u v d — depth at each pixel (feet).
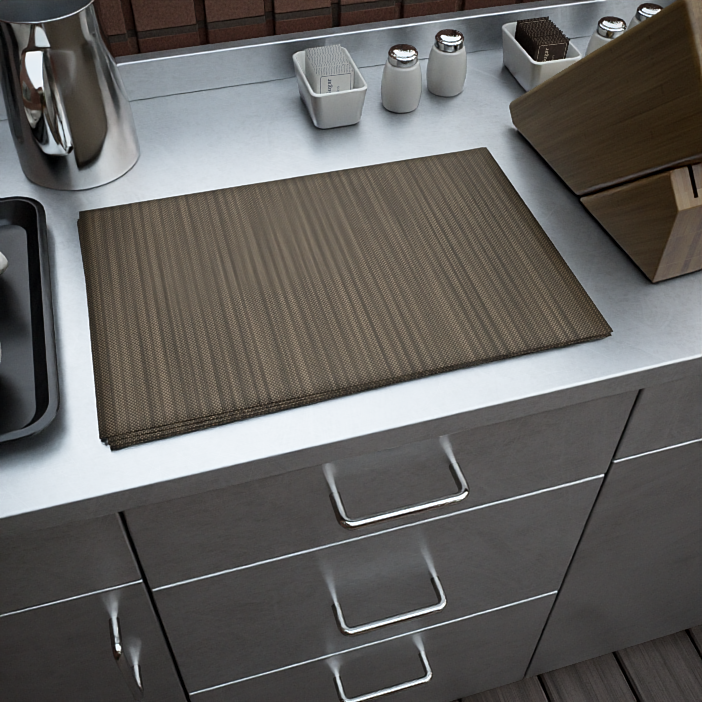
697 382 2.786
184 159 3.134
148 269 2.694
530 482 2.948
